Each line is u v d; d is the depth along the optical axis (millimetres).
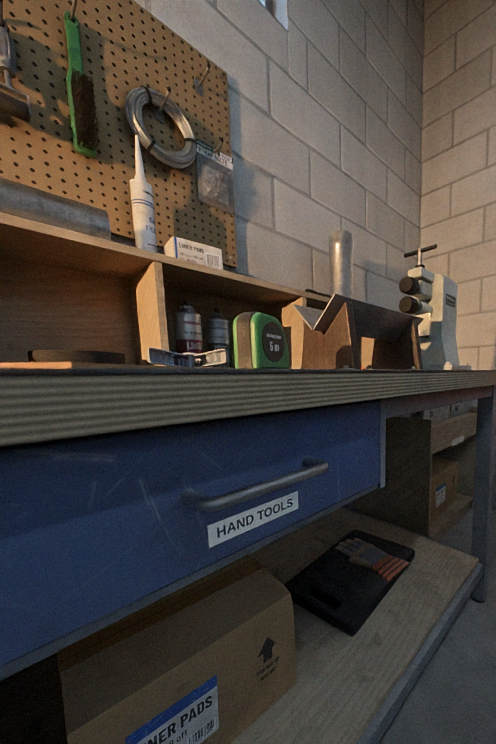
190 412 233
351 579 927
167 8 849
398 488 1458
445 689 804
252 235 1097
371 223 1608
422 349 879
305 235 1281
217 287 874
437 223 1917
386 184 1686
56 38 681
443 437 1423
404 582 960
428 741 691
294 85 1183
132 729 427
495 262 1720
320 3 1250
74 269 713
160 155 818
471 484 1853
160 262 678
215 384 246
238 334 359
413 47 1784
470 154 1750
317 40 1252
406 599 888
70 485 204
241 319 356
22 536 189
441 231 1903
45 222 581
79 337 734
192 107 901
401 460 1431
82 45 714
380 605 866
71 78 679
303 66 1208
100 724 400
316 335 573
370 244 1616
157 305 679
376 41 1530
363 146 1516
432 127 1875
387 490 1503
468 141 1750
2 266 634
